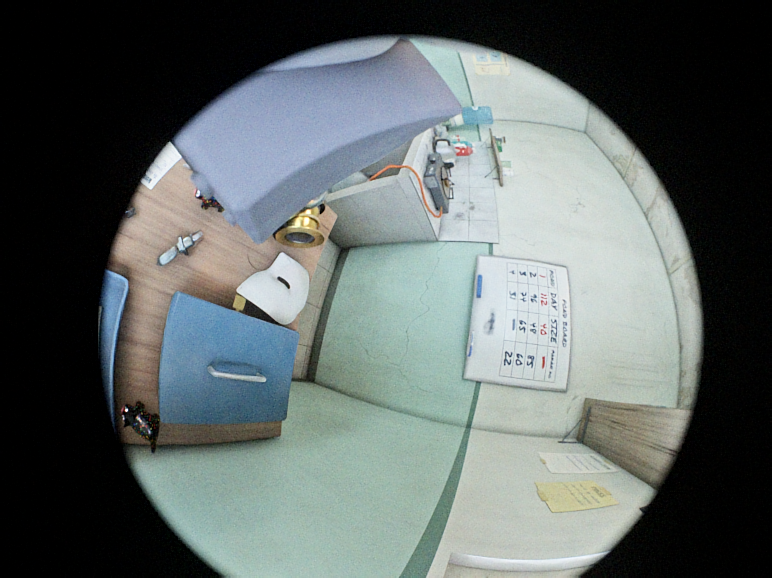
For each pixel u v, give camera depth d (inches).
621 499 5.39
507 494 11.97
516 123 48.65
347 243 57.09
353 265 57.26
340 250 61.17
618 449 12.61
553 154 39.32
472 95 42.31
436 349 43.06
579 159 34.45
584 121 26.29
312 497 9.20
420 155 31.30
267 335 11.19
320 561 4.24
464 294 43.28
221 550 2.18
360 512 9.04
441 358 42.25
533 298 36.71
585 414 24.61
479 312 40.78
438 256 47.65
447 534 7.58
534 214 39.86
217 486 5.78
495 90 34.96
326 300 58.14
